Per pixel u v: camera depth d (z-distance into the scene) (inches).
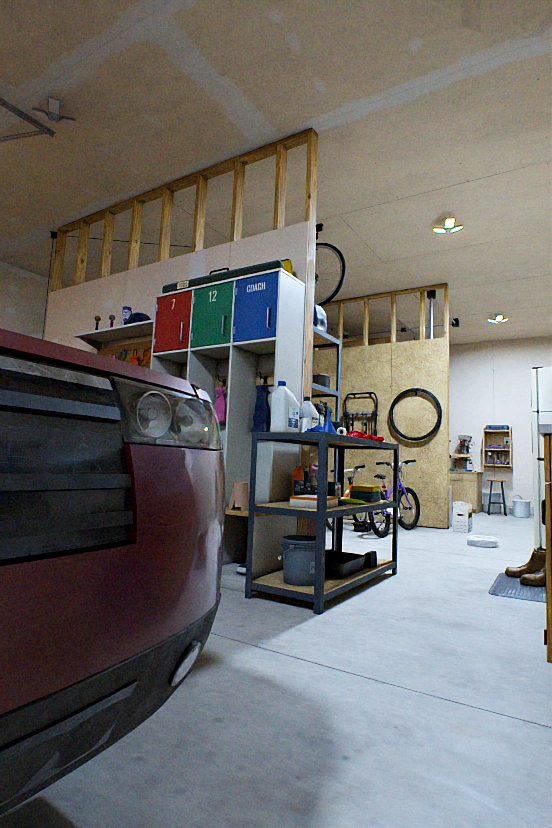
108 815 37.05
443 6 97.08
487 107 124.70
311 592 94.34
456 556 159.01
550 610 61.50
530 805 39.79
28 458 23.89
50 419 25.85
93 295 180.60
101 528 26.83
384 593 108.93
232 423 123.68
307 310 129.62
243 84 120.71
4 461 22.75
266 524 110.36
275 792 40.78
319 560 92.95
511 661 71.40
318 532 93.79
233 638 77.37
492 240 198.12
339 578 106.12
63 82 121.45
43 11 101.16
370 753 47.04
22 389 25.44
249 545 102.06
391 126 133.84
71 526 24.66
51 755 24.74
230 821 37.10
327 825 37.06
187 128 137.94
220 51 110.82
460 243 202.18
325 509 94.68
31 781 24.58
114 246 218.14
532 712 55.98
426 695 59.83
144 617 28.84
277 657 70.37
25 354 26.92
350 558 119.44
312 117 131.67
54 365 28.43
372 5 97.72
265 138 141.19
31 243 217.39
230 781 42.00
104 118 134.62
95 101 128.03
